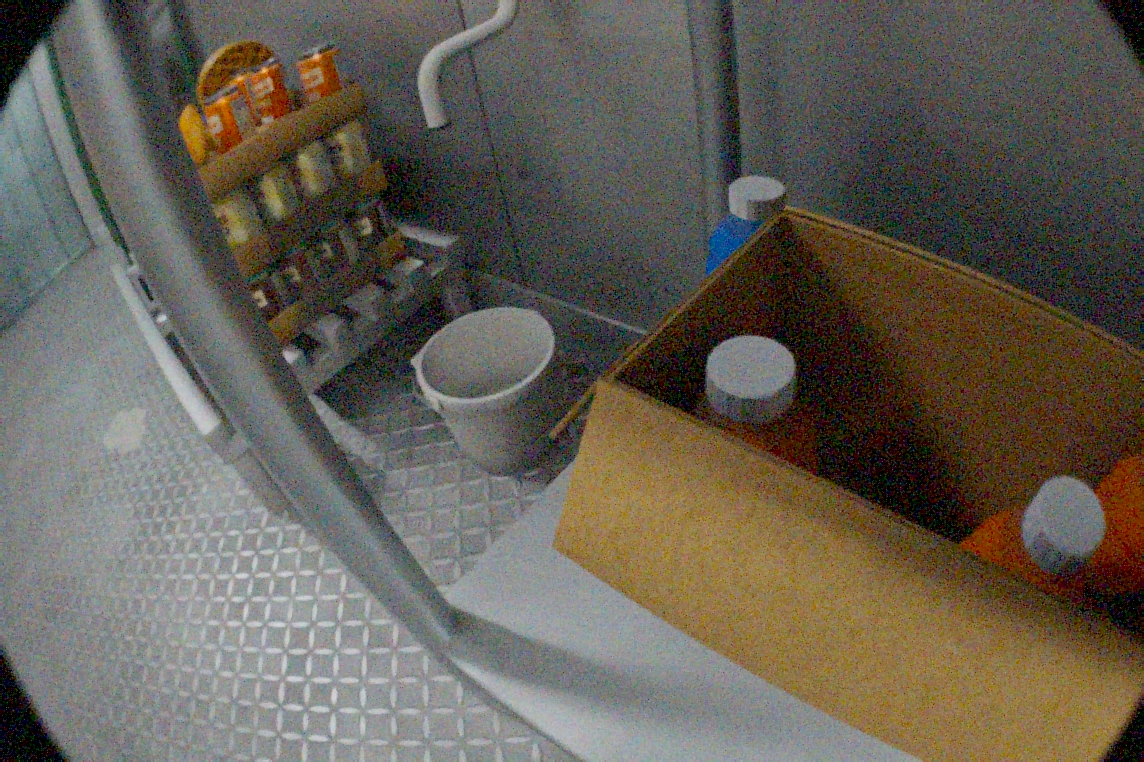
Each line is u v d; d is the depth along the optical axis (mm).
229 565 764
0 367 1597
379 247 865
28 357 1549
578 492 277
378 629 674
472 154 852
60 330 1621
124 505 881
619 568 266
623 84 606
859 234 331
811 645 209
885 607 190
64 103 985
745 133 553
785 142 530
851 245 335
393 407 971
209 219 189
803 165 534
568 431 878
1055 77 294
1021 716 148
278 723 573
